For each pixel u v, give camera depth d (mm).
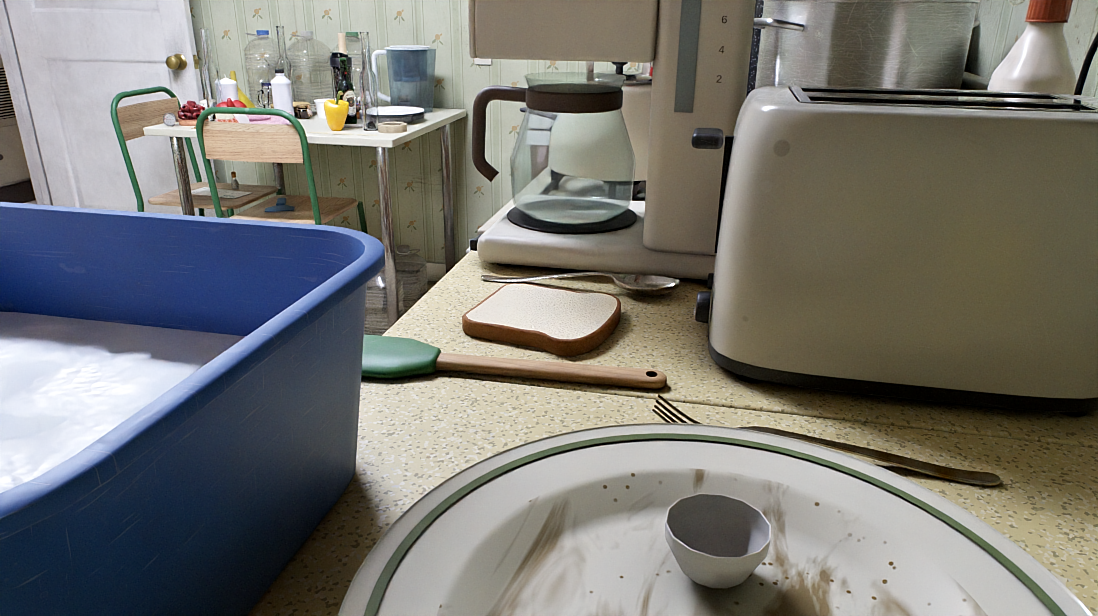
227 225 441
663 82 667
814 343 512
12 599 211
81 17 3142
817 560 327
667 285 708
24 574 211
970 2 907
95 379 399
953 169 457
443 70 3073
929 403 519
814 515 344
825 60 926
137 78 3198
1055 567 369
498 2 672
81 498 209
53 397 380
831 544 333
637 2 648
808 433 481
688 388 536
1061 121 441
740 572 293
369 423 488
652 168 698
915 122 456
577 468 366
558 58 679
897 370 505
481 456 454
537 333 592
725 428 395
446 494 342
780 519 348
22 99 3367
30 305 487
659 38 657
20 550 208
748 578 317
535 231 775
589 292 711
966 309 482
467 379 546
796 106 478
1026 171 449
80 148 3368
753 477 362
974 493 424
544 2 664
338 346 373
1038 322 476
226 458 292
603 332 602
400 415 498
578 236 759
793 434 457
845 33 905
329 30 3115
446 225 3204
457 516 330
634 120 1037
